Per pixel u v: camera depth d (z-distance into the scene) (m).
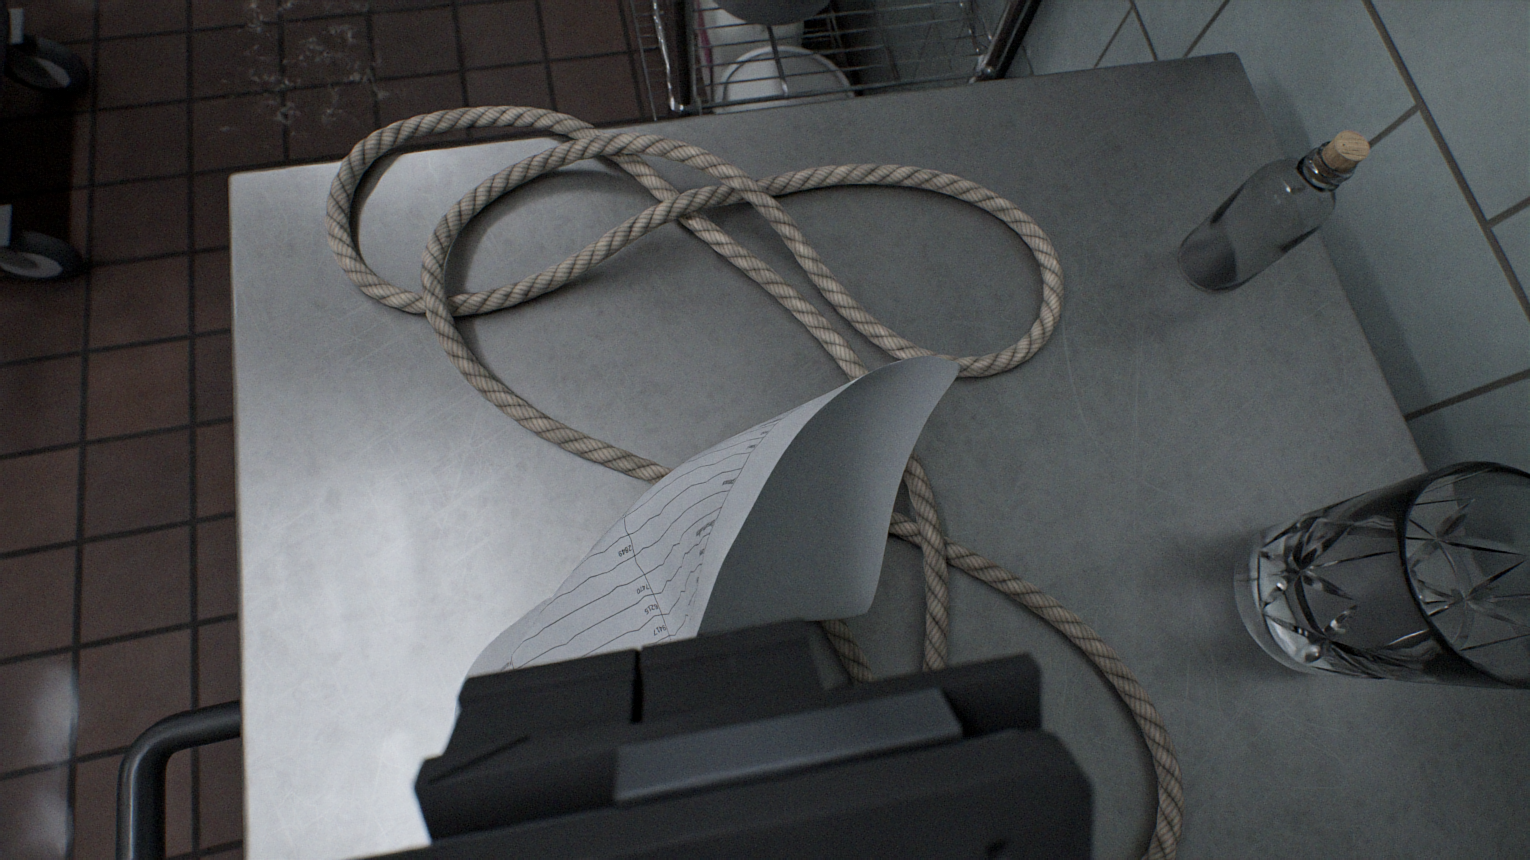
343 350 0.367
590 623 0.299
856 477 0.336
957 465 0.376
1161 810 0.332
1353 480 0.391
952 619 0.354
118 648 1.132
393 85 1.444
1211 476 0.385
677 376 0.377
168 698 1.118
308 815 0.310
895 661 0.347
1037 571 0.364
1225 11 0.535
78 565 1.159
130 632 1.139
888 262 0.405
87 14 1.434
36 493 1.184
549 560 0.347
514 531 0.349
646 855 0.078
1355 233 0.469
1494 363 0.404
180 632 1.145
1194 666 0.357
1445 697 0.363
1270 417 0.398
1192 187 0.435
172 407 1.238
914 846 0.083
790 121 0.425
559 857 0.078
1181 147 0.443
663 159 0.412
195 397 1.246
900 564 0.360
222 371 1.262
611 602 0.300
